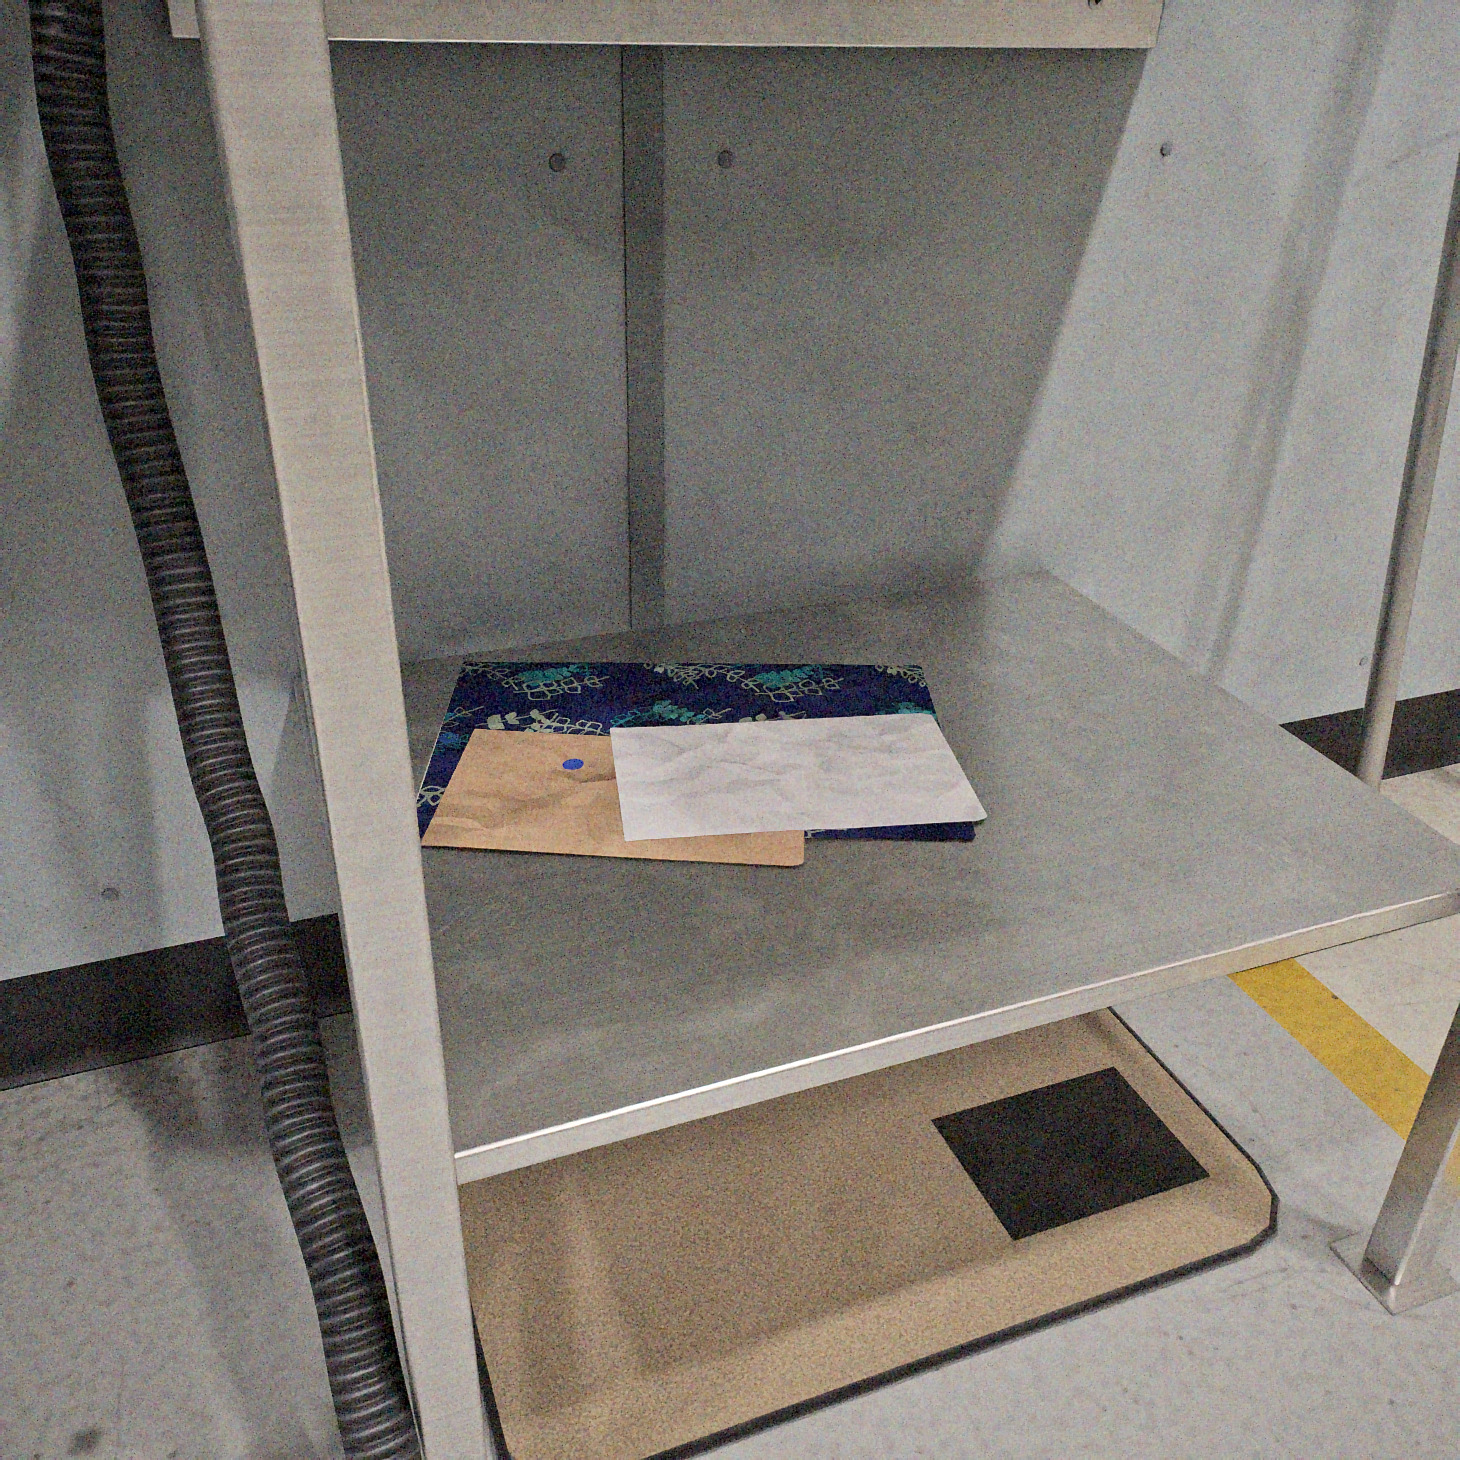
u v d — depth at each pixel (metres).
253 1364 0.853
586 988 0.693
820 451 1.059
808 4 0.879
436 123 0.846
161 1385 0.839
